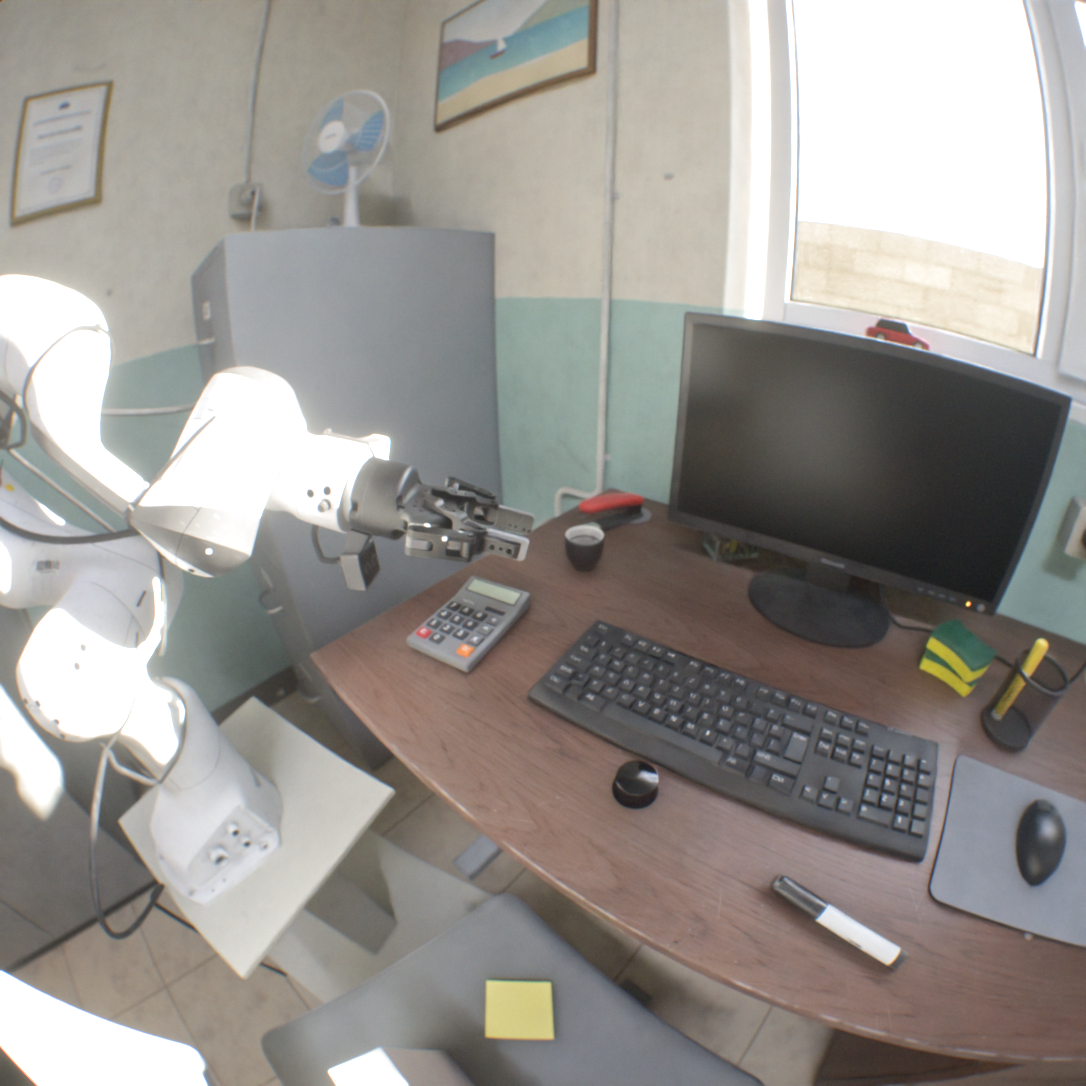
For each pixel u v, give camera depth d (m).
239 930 0.289
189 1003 0.362
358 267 0.716
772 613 0.612
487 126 0.828
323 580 0.861
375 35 0.761
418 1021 0.297
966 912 0.217
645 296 0.806
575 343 0.939
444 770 0.393
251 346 0.606
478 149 0.870
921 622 0.592
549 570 0.718
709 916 0.270
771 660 0.541
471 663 0.515
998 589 0.458
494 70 0.731
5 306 0.139
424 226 1.066
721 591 0.676
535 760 0.413
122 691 0.247
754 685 0.478
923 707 0.446
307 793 0.488
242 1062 0.296
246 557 0.312
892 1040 0.144
